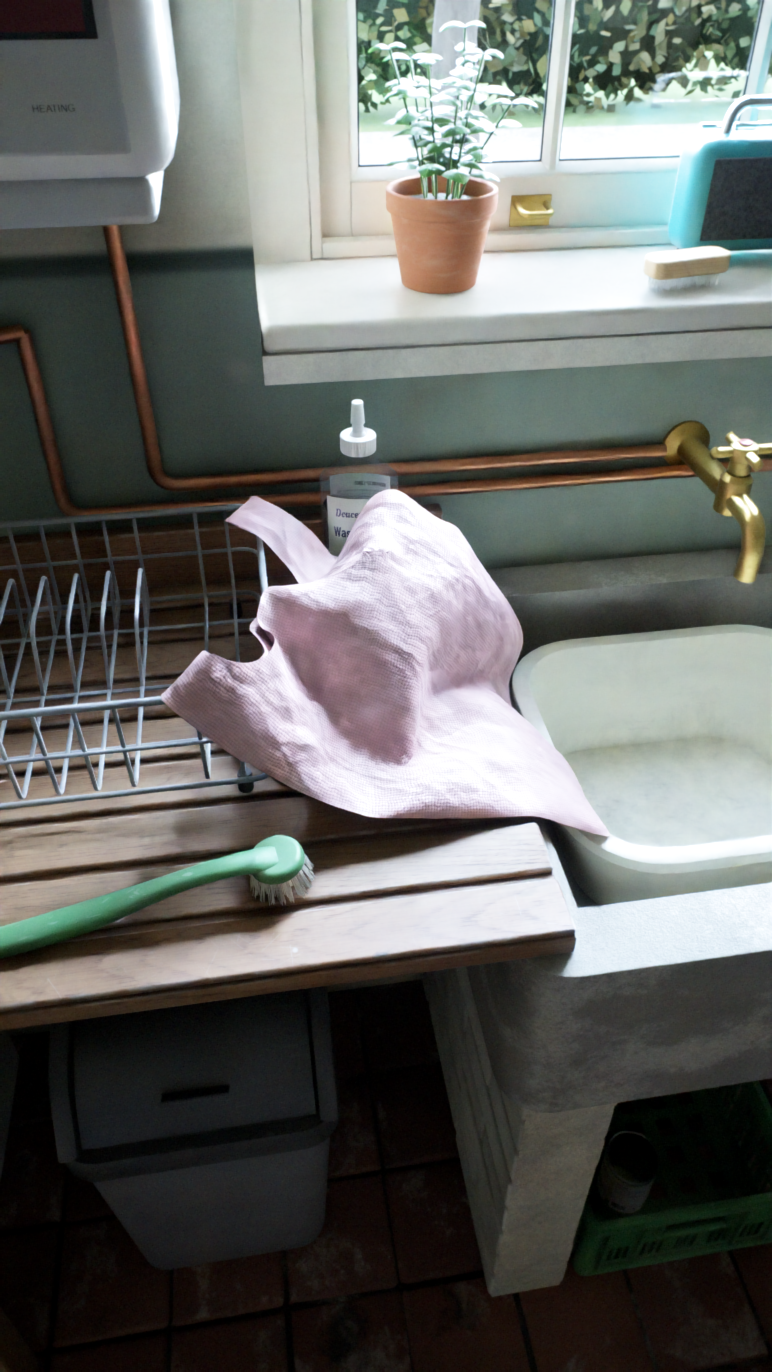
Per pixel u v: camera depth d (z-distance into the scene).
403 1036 1.592
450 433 1.031
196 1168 1.103
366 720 0.788
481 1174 1.248
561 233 1.133
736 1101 1.413
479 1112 1.226
